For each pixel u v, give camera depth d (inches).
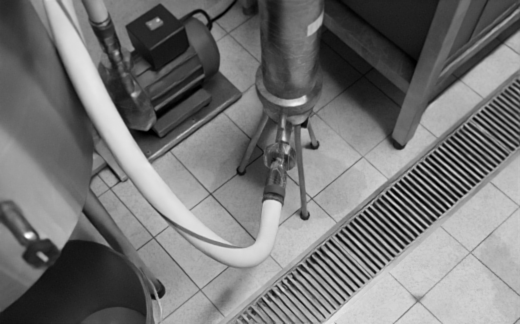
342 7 42.75
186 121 47.10
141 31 39.97
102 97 23.36
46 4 23.07
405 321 41.62
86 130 25.07
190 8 51.32
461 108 48.76
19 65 18.55
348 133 47.94
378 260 44.29
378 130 48.02
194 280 42.99
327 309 42.24
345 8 42.71
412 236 44.30
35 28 20.49
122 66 37.32
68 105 22.93
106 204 45.53
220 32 52.17
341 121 48.40
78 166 23.79
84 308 40.71
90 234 44.52
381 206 50.22
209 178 46.39
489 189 45.76
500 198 45.43
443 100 49.10
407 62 40.75
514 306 42.00
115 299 40.80
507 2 39.74
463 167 46.73
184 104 46.30
